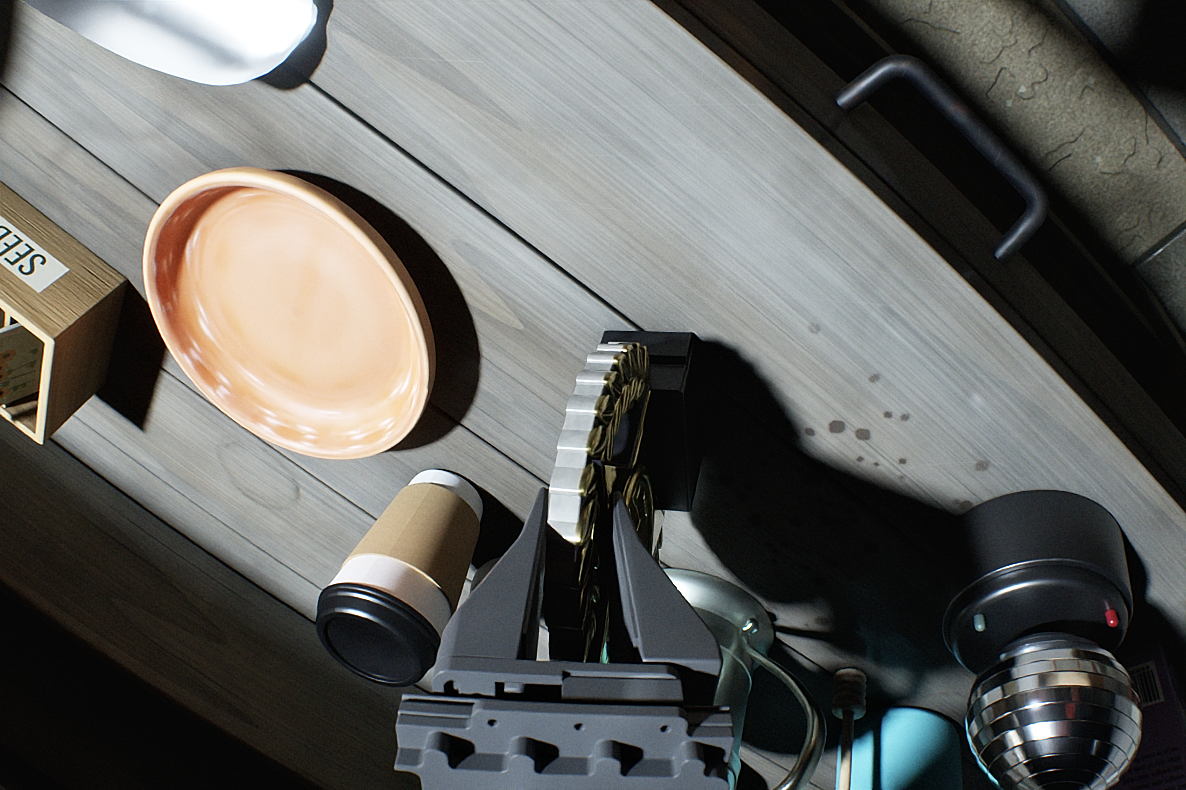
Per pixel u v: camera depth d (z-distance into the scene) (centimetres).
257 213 34.4
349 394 40.0
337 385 39.8
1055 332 35.0
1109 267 110.5
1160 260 107.3
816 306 31.6
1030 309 34.2
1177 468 37.5
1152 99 94.3
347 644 36.5
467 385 38.7
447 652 18.6
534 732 17.4
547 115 29.3
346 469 45.1
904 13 97.4
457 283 35.1
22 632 51.7
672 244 31.5
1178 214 102.5
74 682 52.2
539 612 24.3
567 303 34.4
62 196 37.6
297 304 36.8
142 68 31.8
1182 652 38.5
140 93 32.7
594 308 34.2
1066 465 33.1
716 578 42.8
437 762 17.1
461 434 40.9
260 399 41.0
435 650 36.0
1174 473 36.3
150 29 28.2
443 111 30.2
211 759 55.3
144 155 34.8
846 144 30.1
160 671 48.3
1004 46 96.3
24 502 48.5
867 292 30.6
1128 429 34.3
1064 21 92.0
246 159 33.6
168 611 50.9
